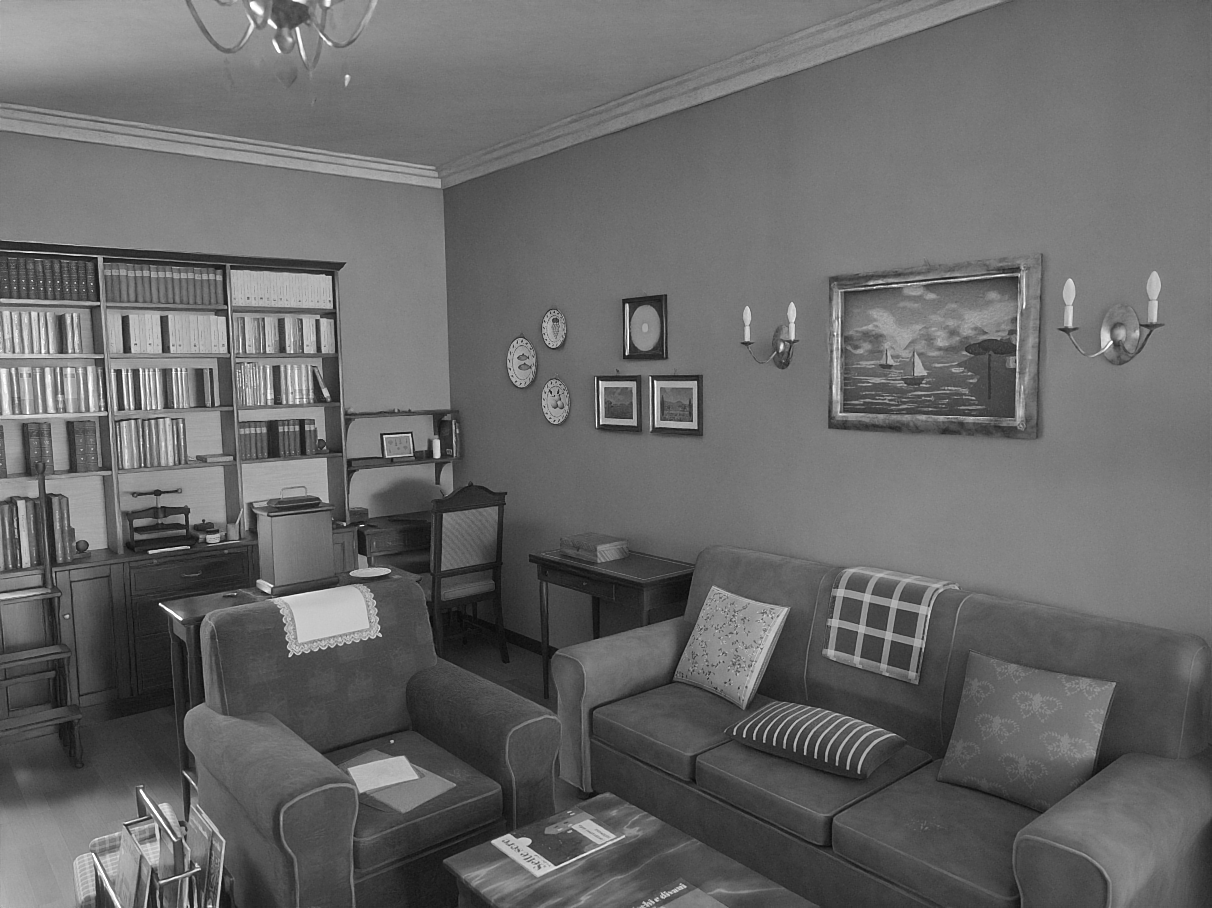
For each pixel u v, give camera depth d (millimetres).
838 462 3545
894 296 3293
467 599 5000
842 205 3443
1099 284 2757
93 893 2731
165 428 4526
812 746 2727
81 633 4240
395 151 5156
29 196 4290
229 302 4666
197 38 3380
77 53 3514
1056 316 2862
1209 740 2619
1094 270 2765
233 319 4699
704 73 3816
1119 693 2512
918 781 2680
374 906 2486
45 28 3258
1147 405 2679
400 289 5565
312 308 4957
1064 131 2802
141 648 4410
